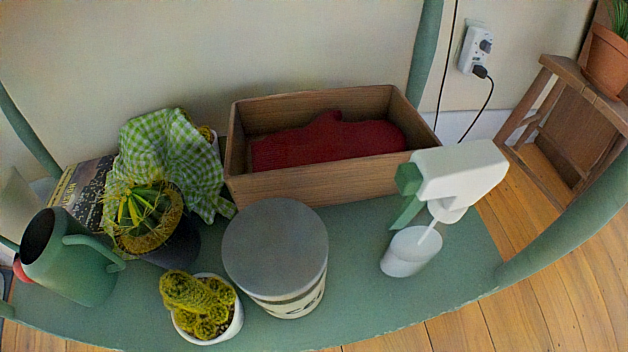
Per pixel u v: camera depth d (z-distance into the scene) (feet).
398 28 1.308
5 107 0.760
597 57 0.731
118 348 0.679
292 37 1.285
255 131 1.436
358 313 0.827
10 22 0.552
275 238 0.595
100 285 0.776
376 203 1.156
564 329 0.953
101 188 1.225
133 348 0.693
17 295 0.693
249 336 0.778
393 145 1.158
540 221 1.626
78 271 0.663
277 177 0.931
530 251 0.643
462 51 1.396
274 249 0.576
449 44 1.281
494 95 1.816
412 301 0.837
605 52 0.640
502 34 1.334
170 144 1.101
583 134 1.542
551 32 1.265
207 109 1.545
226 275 0.941
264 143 1.187
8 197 0.948
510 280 0.748
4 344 0.720
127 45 1.068
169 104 1.445
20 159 1.311
